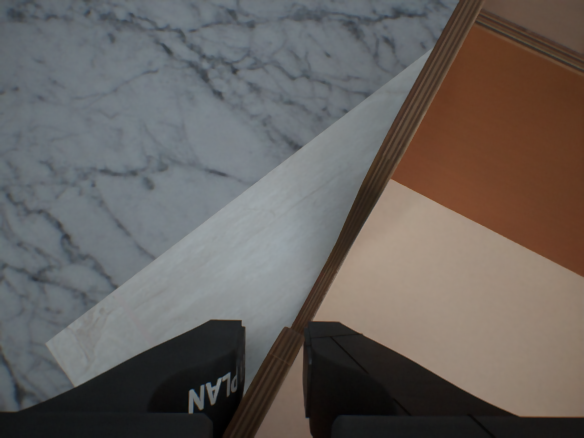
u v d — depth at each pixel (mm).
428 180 221
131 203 243
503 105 153
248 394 106
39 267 234
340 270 227
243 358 127
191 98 259
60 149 250
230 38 269
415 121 124
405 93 260
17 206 241
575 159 158
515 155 173
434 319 222
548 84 136
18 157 248
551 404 214
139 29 269
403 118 124
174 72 263
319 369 112
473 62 143
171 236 239
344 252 201
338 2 277
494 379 216
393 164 127
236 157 251
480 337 221
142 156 250
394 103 258
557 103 141
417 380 100
